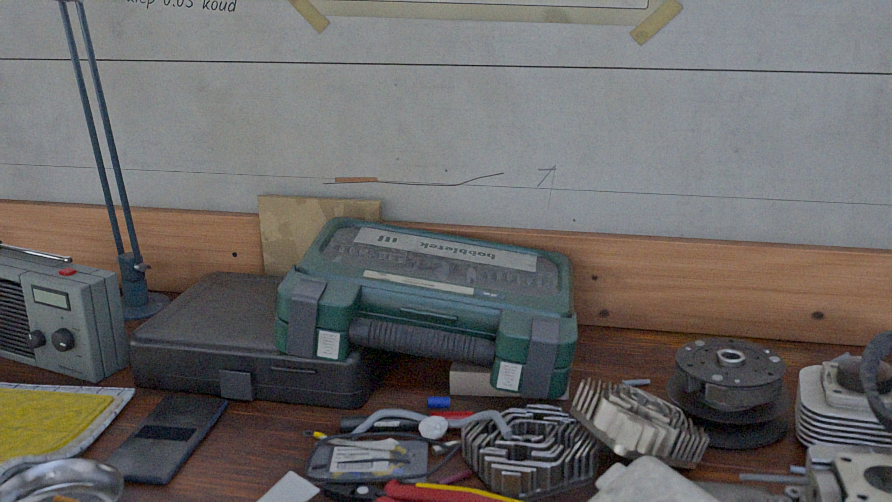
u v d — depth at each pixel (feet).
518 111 3.626
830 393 2.818
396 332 3.029
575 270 3.725
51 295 3.349
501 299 3.192
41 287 3.364
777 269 3.531
